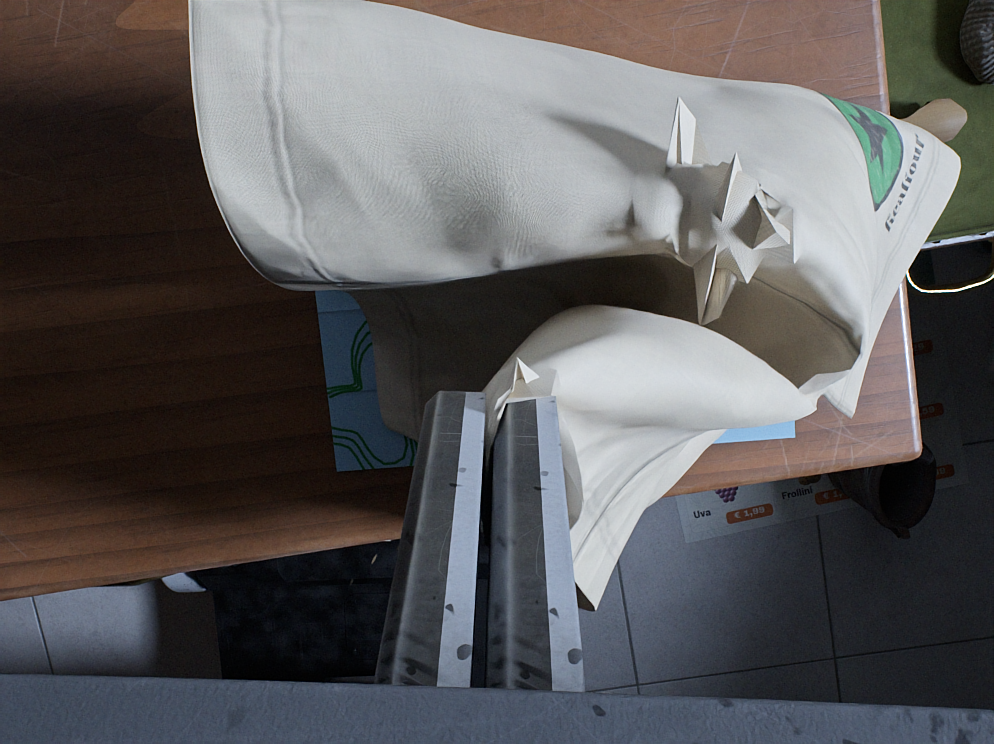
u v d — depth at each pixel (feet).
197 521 1.035
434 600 0.262
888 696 3.988
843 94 0.929
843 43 0.921
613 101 0.614
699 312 0.568
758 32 0.922
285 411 1.009
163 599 4.044
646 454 0.647
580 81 0.630
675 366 0.486
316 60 0.552
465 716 0.186
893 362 0.974
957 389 3.748
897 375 0.976
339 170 0.550
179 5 0.940
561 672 0.240
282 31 0.551
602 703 0.190
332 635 3.443
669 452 0.700
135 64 0.952
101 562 1.048
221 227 0.977
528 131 0.559
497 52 0.621
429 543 0.287
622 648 4.000
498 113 0.567
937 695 3.978
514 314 0.929
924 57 2.138
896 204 0.878
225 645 3.467
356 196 0.558
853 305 0.591
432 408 0.375
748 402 0.555
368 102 0.551
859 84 0.927
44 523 1.043
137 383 1.010
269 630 3.450
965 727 0.190
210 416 1.014
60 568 1.051
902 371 0.975
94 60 0.953
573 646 0.248
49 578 1.054
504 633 0.253
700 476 1.003
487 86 0.584
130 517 1.038
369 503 1.024
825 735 0.187
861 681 3.981
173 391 1.010
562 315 0.620
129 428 1.020
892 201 0.868
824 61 0.925
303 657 3.463
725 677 4.004
